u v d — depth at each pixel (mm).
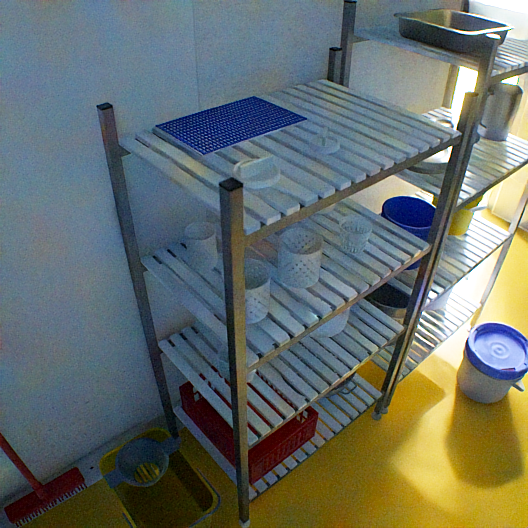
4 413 1320
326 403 1810
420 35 1237
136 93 1089
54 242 1155
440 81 1923
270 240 1355
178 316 1618
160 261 1331
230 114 1146
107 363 1508
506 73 1133
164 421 1869
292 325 1106
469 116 1097
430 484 1749
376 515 1663
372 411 2024
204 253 1215
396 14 1264
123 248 1312
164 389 1650
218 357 1386
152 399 1770
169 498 1718
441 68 1877
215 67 1191
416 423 1970
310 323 1111
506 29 1225
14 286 1139
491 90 1573
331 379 1419
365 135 1086
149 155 993
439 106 2024
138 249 1350
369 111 1187
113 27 963
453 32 1153
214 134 1070
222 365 1383
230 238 768
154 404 1795
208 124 1096
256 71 1283
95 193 1162
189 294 1186
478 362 1905
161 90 1128
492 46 1007
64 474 1557
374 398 1837
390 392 1911
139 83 1079
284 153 996
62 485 1524
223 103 1272
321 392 1393
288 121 1108
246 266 1131
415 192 2290
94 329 1396
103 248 1267
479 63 1054
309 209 874
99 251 1263
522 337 1993
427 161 1424
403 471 1799
